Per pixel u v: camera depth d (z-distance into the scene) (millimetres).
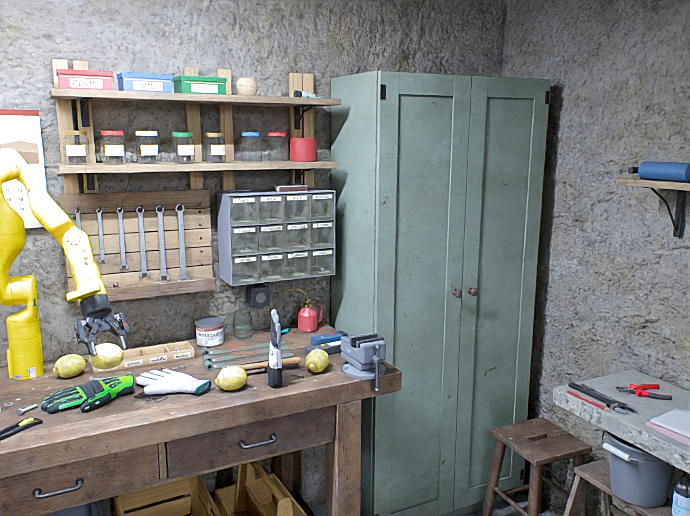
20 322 1972
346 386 1988
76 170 1931
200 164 2101
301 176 2457
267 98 2144
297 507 2229
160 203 2210
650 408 2005
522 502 2862
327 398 1963
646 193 2235
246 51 2303
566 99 2527
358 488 2083
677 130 2116
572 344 2601
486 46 2781
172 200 2227
